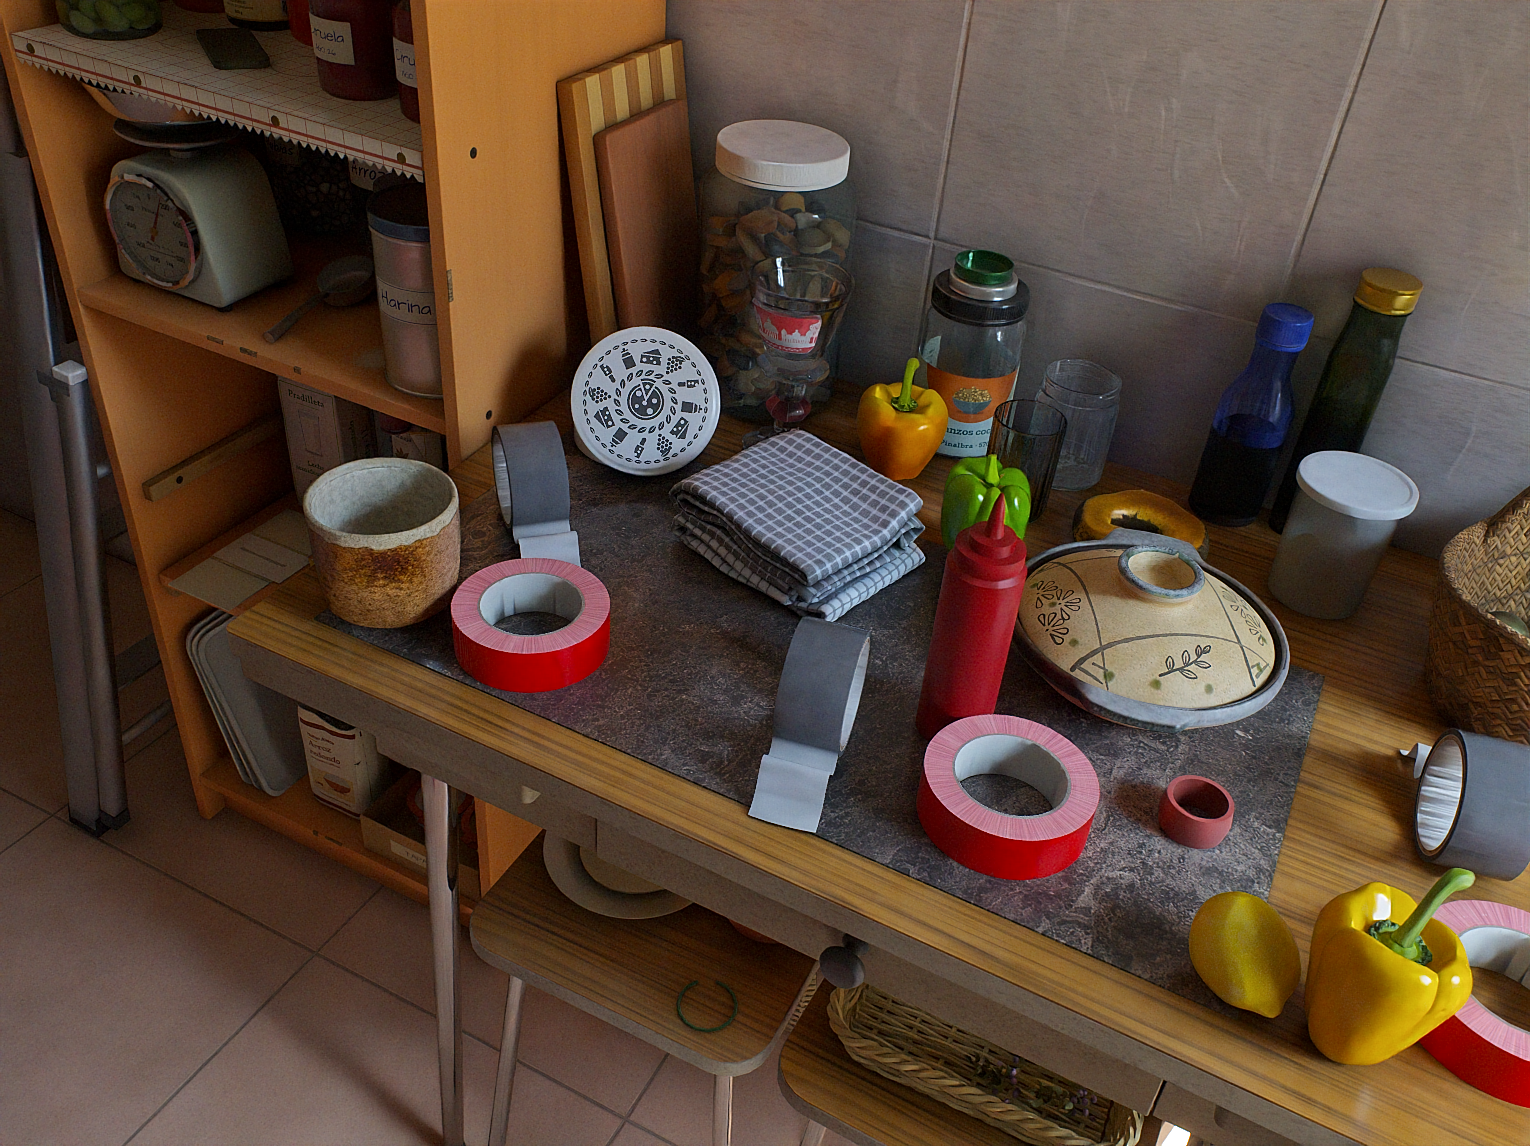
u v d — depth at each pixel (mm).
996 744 937
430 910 1228
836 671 901
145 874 1765
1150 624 977
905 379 1222
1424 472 1209
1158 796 949
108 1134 1479
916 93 1246
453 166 1096
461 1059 1374
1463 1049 775
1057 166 1220
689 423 1210
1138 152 1181
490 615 1037
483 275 1182
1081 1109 1090
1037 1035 897
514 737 948
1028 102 1203
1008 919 849
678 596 1094
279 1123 1502
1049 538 1211
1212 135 1146
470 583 1024
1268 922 788
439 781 1121
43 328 1419
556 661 974
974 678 924
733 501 1090
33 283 1392
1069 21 1153
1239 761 986
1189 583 1005
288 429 1676
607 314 1303
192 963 1661
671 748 949
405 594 992
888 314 1376
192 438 1588
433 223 1113
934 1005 931
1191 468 1309
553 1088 1560
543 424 1120
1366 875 907
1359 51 1066
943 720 952
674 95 1330
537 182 1210
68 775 1775
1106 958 830
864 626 1081
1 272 2042
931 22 1207
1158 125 1162
